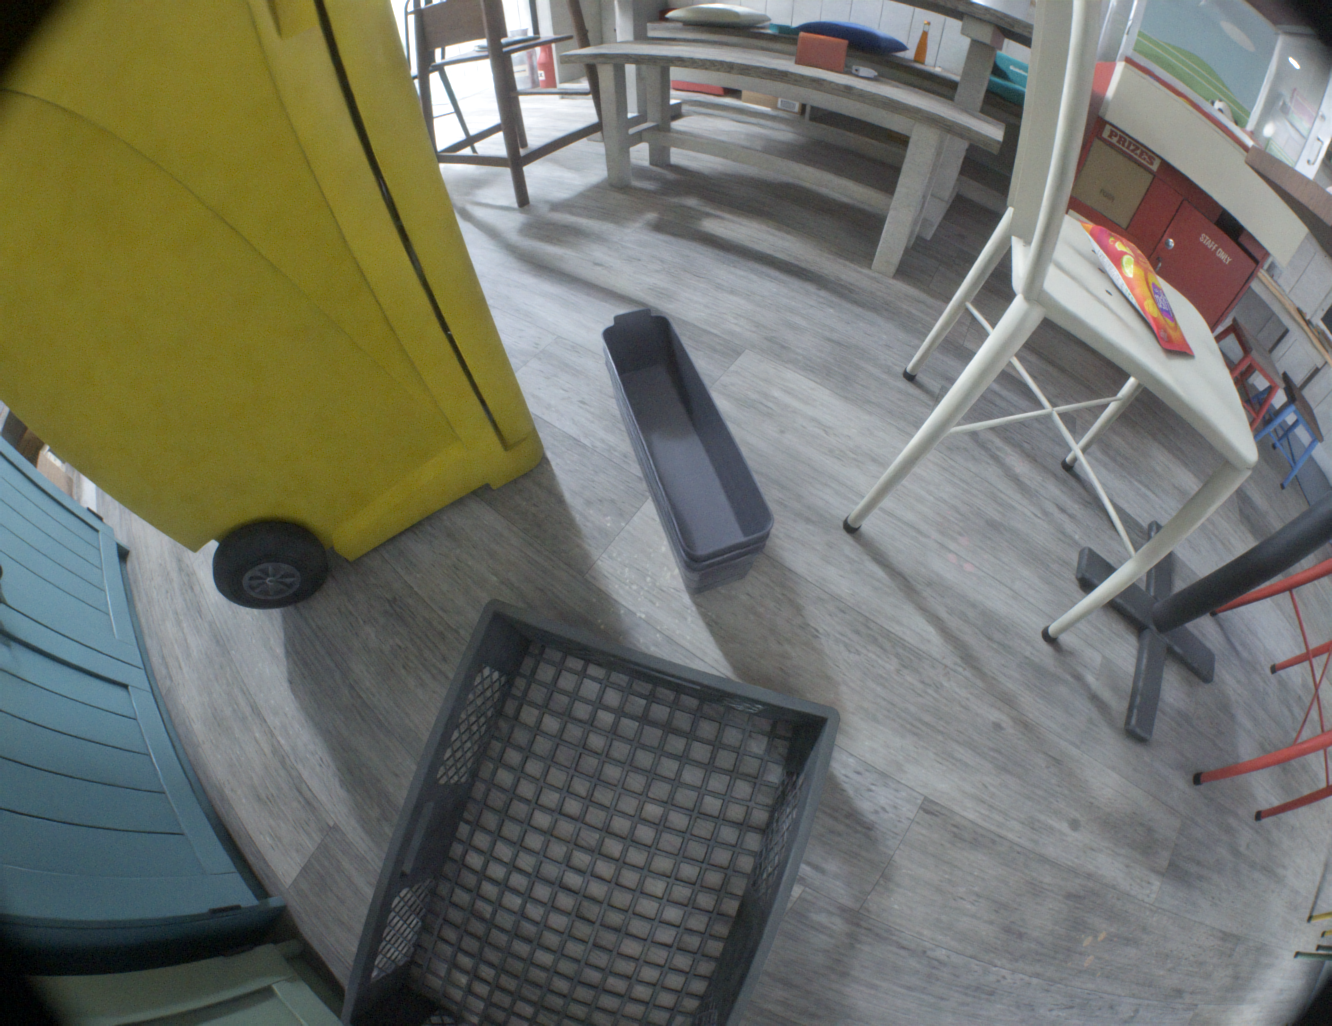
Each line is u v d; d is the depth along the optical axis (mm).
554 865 471
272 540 509
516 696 576
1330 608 509
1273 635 529
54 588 318
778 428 796
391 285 383
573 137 1230
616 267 1037
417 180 317
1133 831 420
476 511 720
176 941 177
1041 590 644
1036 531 697
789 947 420
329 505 575
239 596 519
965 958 378
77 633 333
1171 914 305
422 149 299
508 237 1138
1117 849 412
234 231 254
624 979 395
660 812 515
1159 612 551
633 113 1566
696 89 1694
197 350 301
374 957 300
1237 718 462
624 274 1021
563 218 1179
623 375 772
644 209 1193
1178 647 534
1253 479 771
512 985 386
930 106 669
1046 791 487
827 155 1490
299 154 237
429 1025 331
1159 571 609
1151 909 329
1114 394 885
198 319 282
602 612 643
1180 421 861
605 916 446
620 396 649
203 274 258
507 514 717
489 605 491
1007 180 1398
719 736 555
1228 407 261
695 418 700
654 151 1320
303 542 553
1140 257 298
